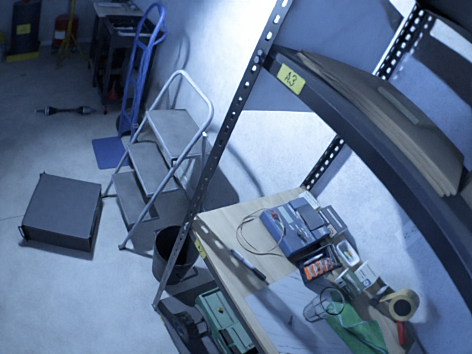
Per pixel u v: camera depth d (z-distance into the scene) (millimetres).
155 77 2340
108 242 1604
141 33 1918
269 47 453
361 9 518
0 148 1686
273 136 1310
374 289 885
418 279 784
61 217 1403
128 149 1554
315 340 674
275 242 891
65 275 1336
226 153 1645
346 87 395
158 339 1303
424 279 762
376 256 940
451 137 636
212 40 1563
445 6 436
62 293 1255
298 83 424
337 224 989
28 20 2305
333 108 381
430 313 729
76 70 2836
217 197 1804
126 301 1391
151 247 1701
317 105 404
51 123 2099
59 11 2827
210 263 773
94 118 2348
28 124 1981
